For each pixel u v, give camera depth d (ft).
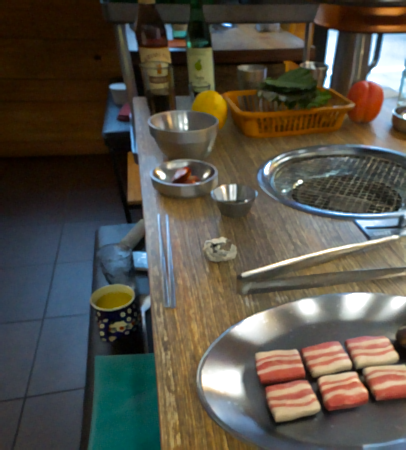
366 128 2.996
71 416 4.002
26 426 3.916
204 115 2.560
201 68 3.197
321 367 1.188
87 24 7.714
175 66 5.173
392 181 2.371
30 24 7.561
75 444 3.775
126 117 6.093
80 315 5.122
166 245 1.774
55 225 6.781
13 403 4.113
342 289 1.555
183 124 2.606
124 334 2.607
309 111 2.735
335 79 3.448
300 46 5.400
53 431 3.876
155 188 2.118
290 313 1.378
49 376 4.377
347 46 3.273
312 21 3.724
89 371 2.508
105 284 3.140
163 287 1.534
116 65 8.194
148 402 2.193
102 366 2.386
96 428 2.070
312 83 2.867
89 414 2.259
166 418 1.106
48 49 7.831
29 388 4.254
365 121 3.026
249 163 2.488
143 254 3.402
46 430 3.884
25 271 5.798
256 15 3.598
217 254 1.631
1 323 4.986
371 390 1.150
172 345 1.316
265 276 1.561
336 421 1.101
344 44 3.278
